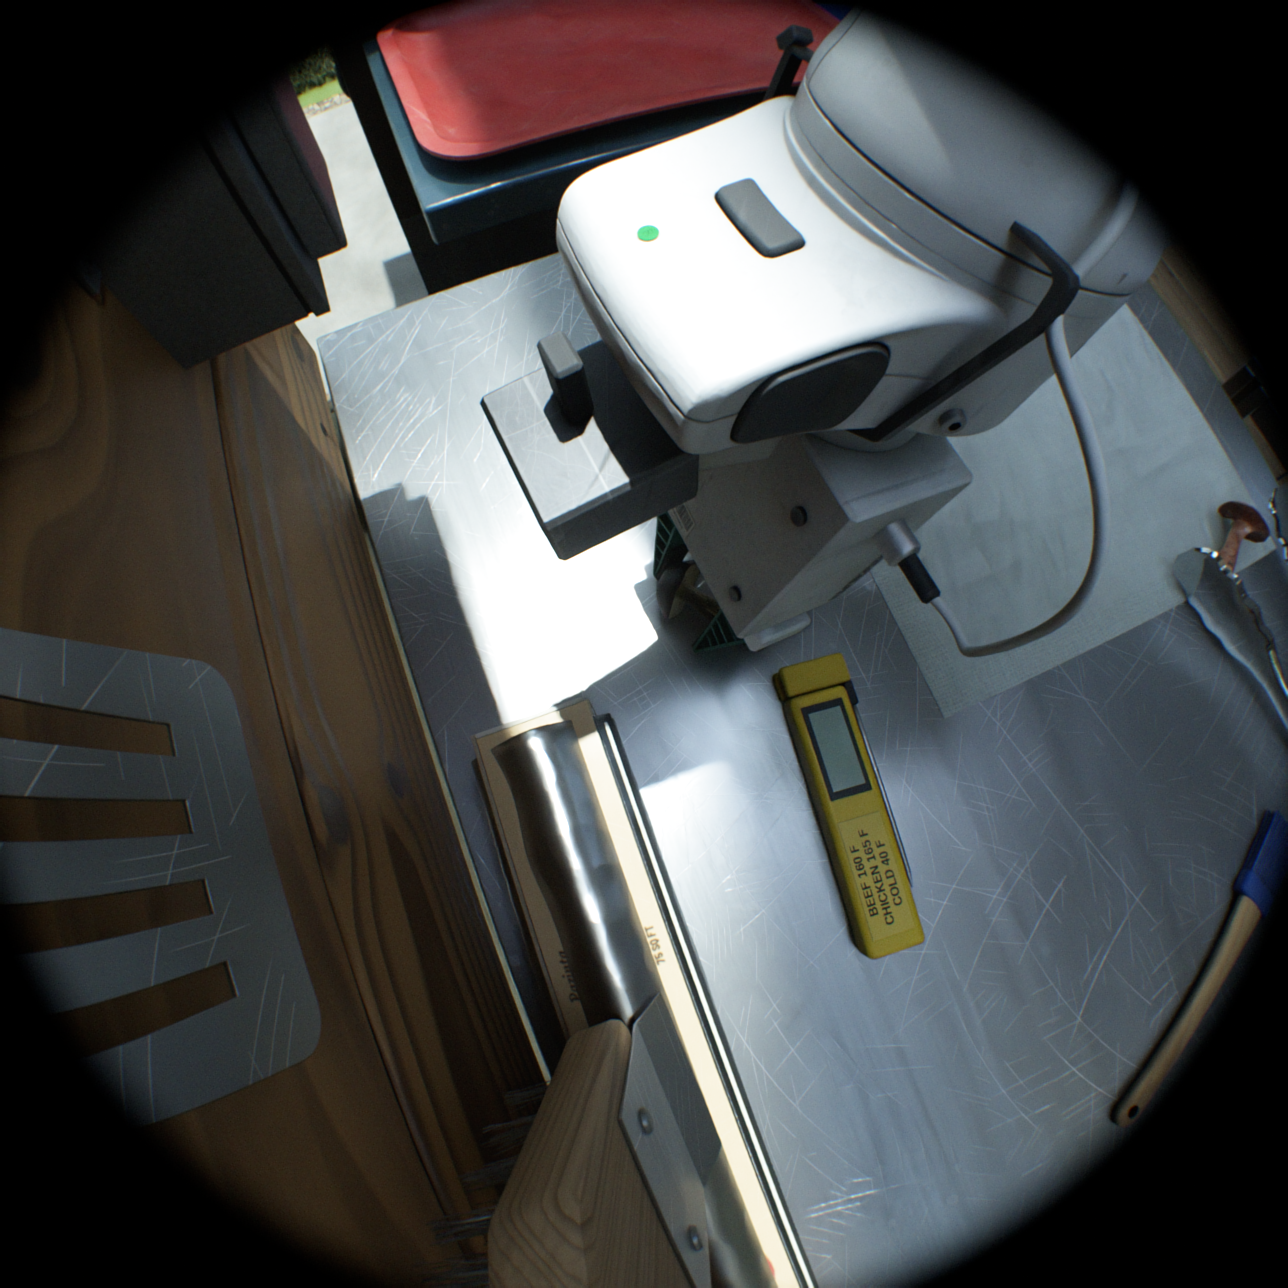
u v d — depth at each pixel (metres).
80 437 0.124
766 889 0.301
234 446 0.211
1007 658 0.326
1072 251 0.092
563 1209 0.092
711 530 0.225
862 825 0.288
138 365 0.158
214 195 0.140
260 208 0.150
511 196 0.425
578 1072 0.148
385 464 0.358
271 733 0.171
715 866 0.304
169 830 0.115
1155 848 0.301
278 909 0.107
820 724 0.299
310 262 0.185
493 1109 0.209
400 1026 0.174
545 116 0.427
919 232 0.099
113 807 0.102
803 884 0.301
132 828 0.105
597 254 0.110
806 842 0.306
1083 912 0.295
